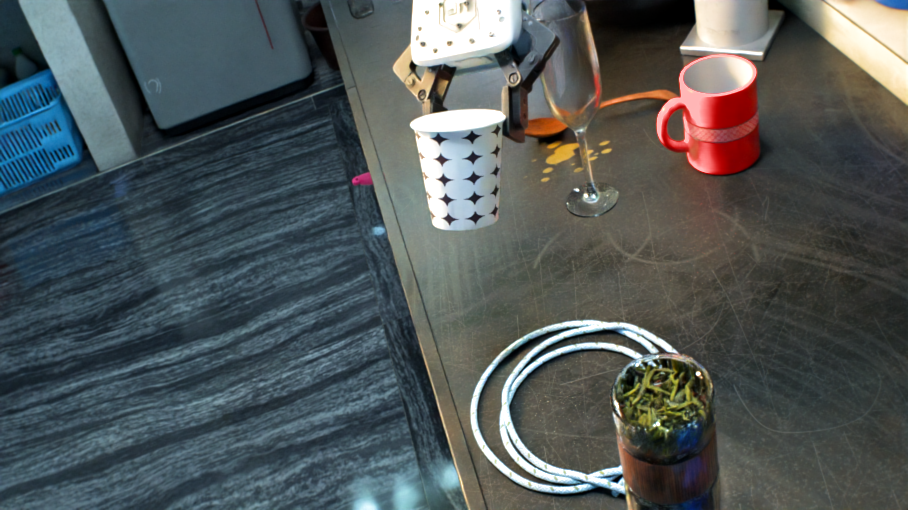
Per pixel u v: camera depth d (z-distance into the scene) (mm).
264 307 2428
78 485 2116
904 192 909
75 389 2378
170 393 2273
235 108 3123
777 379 783
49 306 2694
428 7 826
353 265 2463
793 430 741
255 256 2608
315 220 2662
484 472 792
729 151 981
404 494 1869
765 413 761
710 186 994
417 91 847
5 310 2742
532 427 815
